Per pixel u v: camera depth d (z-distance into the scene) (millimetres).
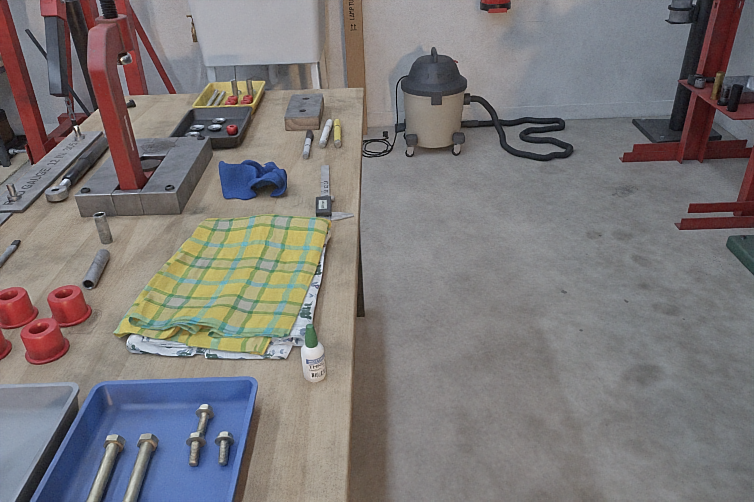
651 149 2997
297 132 1469
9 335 854
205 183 1247
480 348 1917
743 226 2463
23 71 2850
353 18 3158
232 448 668
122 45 1089
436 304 2116
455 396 1749
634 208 2636
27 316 875
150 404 724
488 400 1732
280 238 997
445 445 1604
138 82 2851
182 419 707
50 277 974
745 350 1869
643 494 1464
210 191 1214
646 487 1479
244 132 1481
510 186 2858
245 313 845
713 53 2761
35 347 790
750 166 2421
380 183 2937
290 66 3407
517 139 3332
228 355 796
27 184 1253
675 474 1508
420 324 2027
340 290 914
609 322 2001
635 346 1900
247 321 831
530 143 3279
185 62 3396
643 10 3261
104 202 1124
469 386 1780
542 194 2778
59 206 1183
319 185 1219
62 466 630
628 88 3471
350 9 3136
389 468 1550
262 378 763
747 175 2442
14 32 2794
